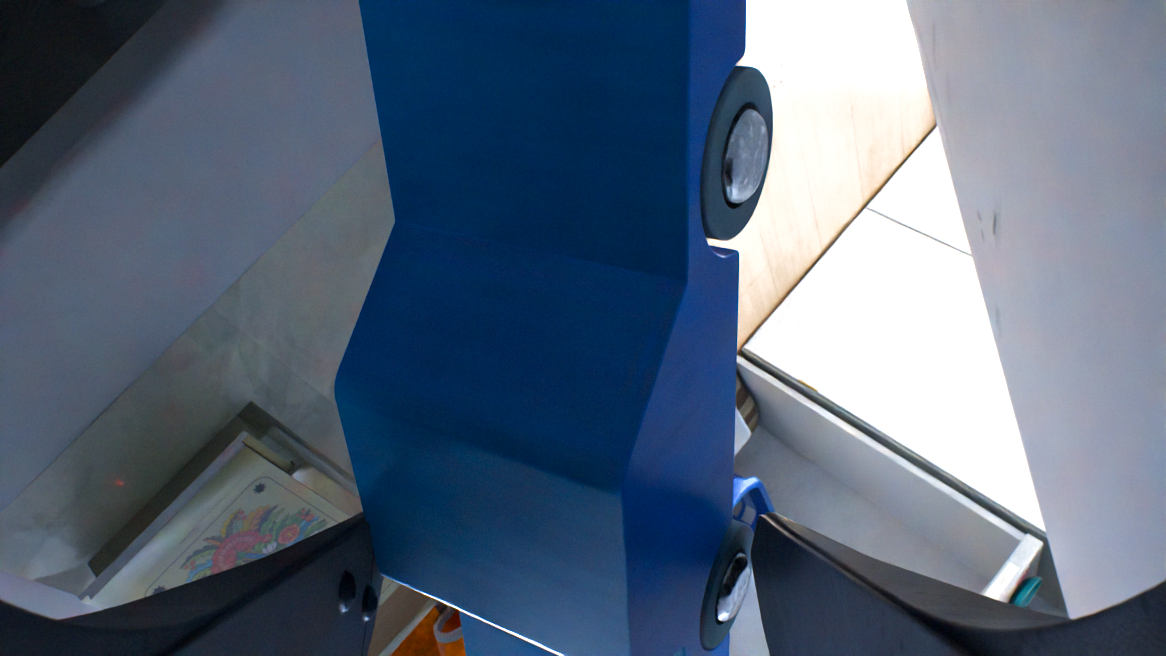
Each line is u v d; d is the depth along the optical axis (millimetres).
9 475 319
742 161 114
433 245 131
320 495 363
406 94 123
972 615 89
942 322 2360
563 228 119
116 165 293
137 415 342
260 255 345
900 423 2260
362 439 134
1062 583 728
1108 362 482
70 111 297
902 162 2670
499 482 122
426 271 130
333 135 342
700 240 113
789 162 2239
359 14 326
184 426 359
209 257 331
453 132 121
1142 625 58
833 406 2365
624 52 103
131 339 326
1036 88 535
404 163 129
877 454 2289
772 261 2422
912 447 2220
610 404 112
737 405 2589
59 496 336
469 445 121
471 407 121
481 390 121
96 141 287
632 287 116
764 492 2432
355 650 138
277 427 367
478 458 121
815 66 2113
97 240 301
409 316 129
